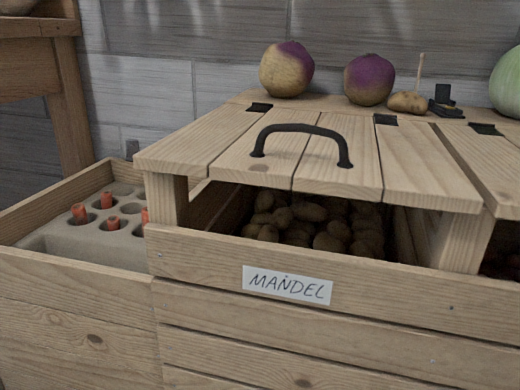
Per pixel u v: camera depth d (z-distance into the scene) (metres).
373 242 0.747
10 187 1.262
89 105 1.050
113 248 0.809
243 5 0.842
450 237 0.407
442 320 0.436
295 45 0.743
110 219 0.858
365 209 0.822
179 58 0.933
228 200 0.772
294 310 0.484
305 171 0.404
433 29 0.774
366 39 0.812
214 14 0.866
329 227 0.728
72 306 0.656
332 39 0.828
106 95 1.024
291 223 0.805
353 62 0.740
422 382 0.493
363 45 0.819
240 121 0.596
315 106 0.734
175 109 0.992
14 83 0.830
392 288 0.434
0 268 0.659
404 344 0.465
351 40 0.820
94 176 1.025
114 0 0.907
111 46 0.959
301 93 0.868
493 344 0.442
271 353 0.529
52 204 0.885
